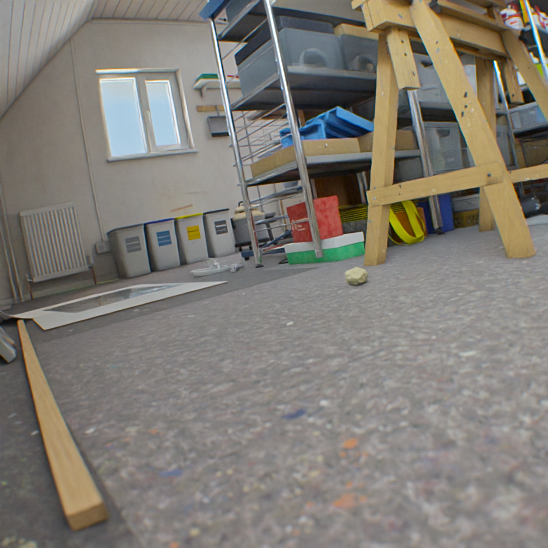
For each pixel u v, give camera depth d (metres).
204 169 4.308
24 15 2.166
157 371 0.527
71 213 3.505
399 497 0.202
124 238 3.483
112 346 0.739
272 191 4.749
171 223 3.710
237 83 4.370
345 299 0.759
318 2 1.150
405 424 0.277
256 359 0.502
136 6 3.651
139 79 4.009
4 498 0.256
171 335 0.741
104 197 3.758
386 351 0.436
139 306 1.287
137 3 3.602
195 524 0.210
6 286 3.281
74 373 0.589
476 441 0.235
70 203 3.499
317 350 0.490
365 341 0.486
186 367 0.523
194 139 4.249
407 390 0.331
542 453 0.204
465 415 0.269
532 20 1.861
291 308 0.777
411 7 0.922
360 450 0.257
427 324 0.499
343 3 1.178
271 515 0.209
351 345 0.483
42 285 3.450
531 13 1.856
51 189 3.496
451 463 0.220
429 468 0.221
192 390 0.433
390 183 1.094
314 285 1.003
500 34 1.179
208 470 0.267
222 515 0.215
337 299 0.774
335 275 1.104
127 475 0.274
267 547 0.184
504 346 0.372
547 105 1.152
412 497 0.199
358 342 0.488
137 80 4.019
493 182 0.830
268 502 0.221
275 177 1.725
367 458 0.246
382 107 1.047
